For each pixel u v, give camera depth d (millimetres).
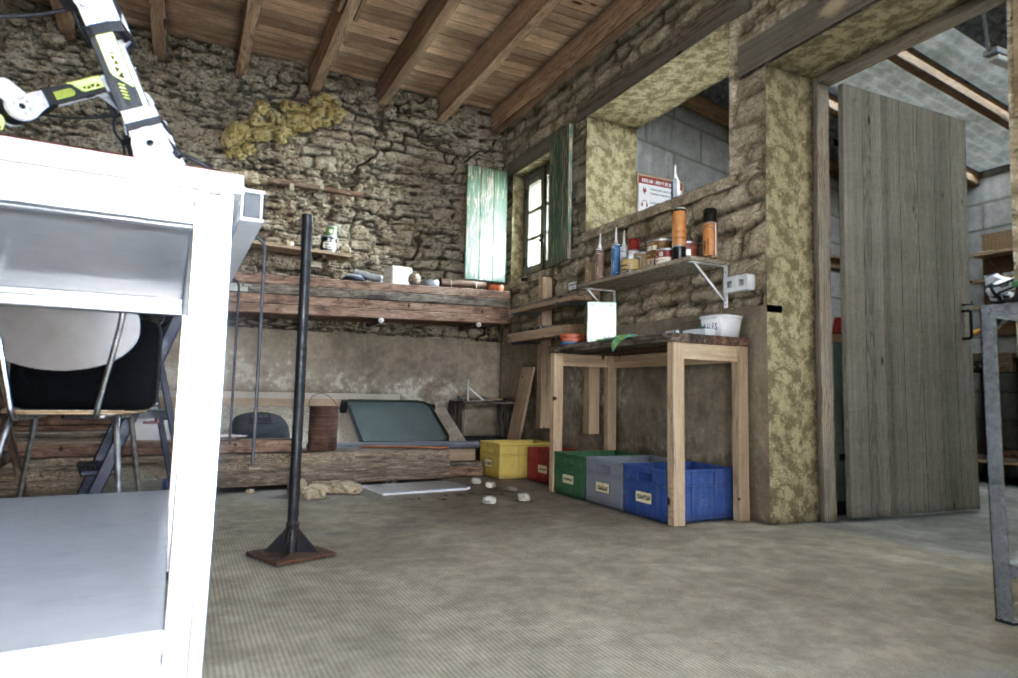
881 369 3130
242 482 3444
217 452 841
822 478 2954
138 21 4338
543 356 4559
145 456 3267
